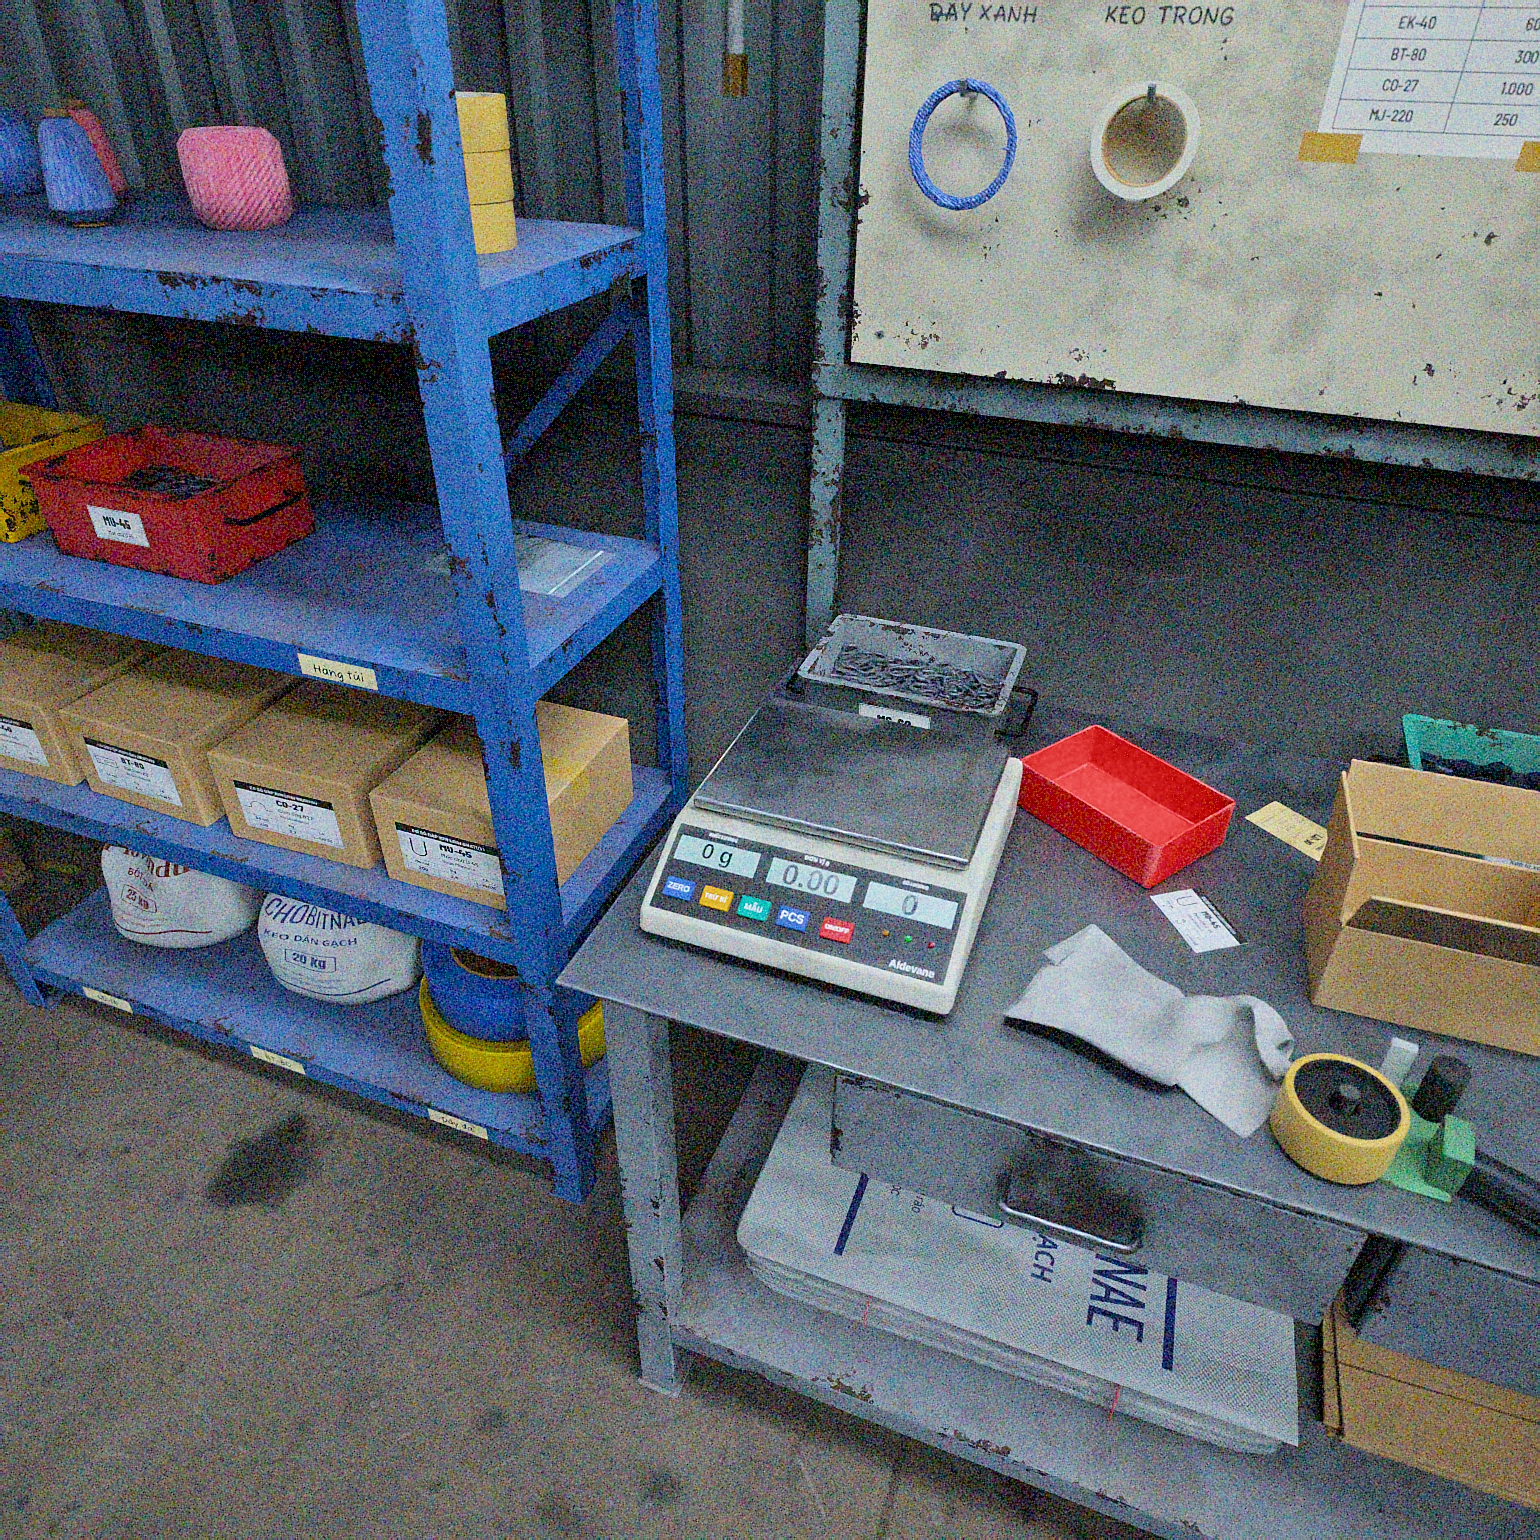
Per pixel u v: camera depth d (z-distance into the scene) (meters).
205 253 1.161
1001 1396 1.344
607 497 1.612
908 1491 1.418
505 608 1.174
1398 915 0.936
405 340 1.028
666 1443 1.462
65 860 2.441
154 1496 1.403
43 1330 1.577
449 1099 1.773
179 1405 1.494
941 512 1.441
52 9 1.641
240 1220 1.723
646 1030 1.103
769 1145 1.638
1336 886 1.023
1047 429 1.343
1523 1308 0.882
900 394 1.344
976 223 1.197
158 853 1.655
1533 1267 0.830
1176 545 1.355
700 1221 1.538
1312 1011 1.042
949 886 1.047
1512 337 1.081
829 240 1.284
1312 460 1.260
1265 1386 1.291
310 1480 1.420
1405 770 1.064
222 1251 1.680
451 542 1.129
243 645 1.337
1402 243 1.072
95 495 1.421
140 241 1.215
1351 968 1.013
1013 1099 0.953
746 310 1.506
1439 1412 1.306
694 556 1.612
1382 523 1.259
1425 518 1.240
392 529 1.596
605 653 1.769
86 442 1.605
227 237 1.243
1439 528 1.241
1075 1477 1.270
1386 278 1.092
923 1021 1.026
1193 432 1.248
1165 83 1.033
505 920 1.496
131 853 1.979
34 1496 1.401
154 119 1.679
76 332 1.804
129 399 1.846
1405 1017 1.022
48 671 1.741
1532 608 1.250
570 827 1.540
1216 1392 1.285
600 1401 1.505
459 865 1.492
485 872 1.480
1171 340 1.190
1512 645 1.278
